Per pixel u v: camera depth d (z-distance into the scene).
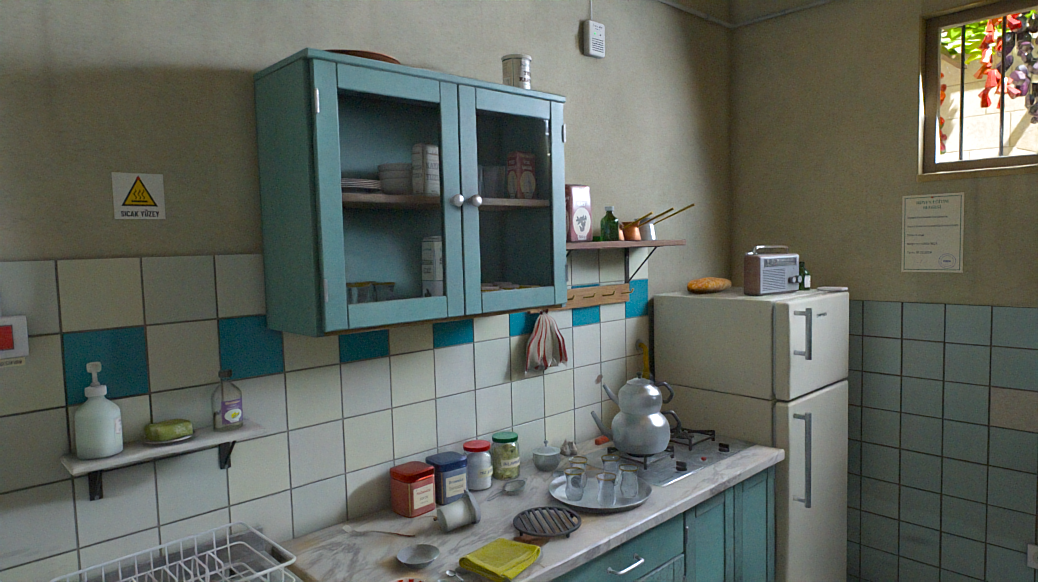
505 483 2.017
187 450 1.432
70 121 1.374
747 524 2.229
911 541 2.706
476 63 2.095
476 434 2.139
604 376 2.562
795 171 2.946
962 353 2.529
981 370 2.488
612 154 2.566
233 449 1.612
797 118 2.923
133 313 1.455
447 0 2.011
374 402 1.874
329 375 1.777
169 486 1.517
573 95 2.404
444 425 2.045
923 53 2.583
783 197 2.993
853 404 2.842
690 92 2.913
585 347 2.481
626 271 2.625
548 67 2.313
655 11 2.720
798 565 2.441
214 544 1.519
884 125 2.671
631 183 2.652
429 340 1.996
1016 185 2.372
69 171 1.375
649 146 2.725
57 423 1.367
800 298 2.434
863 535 2.842
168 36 1.493
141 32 1.456
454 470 1.922
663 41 2.765
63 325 1.368
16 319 1.295
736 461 2.223
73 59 1.373
